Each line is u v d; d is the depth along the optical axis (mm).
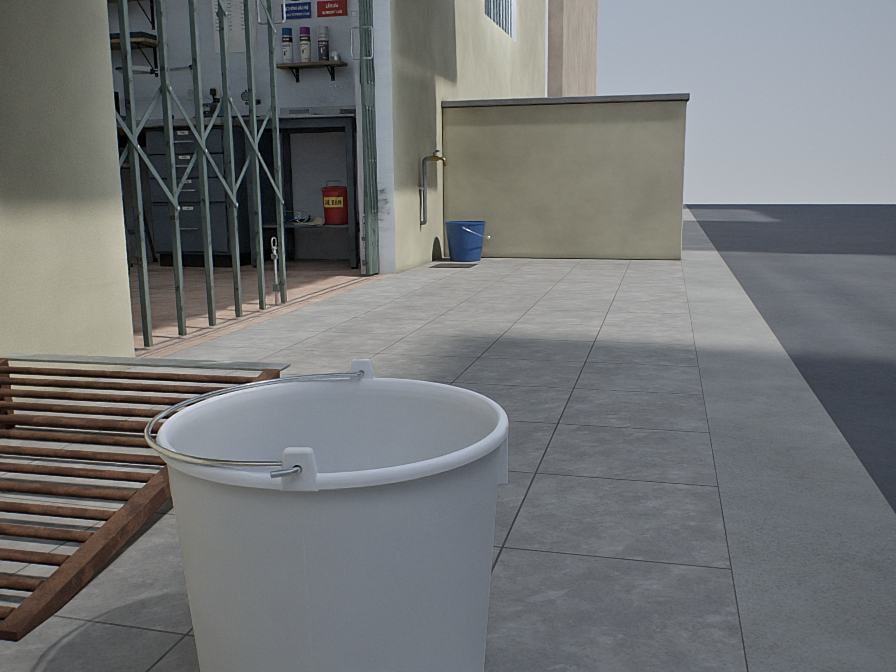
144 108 5541
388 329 2809
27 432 1365
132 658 874
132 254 5765
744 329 2738
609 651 879
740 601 979
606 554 1107
